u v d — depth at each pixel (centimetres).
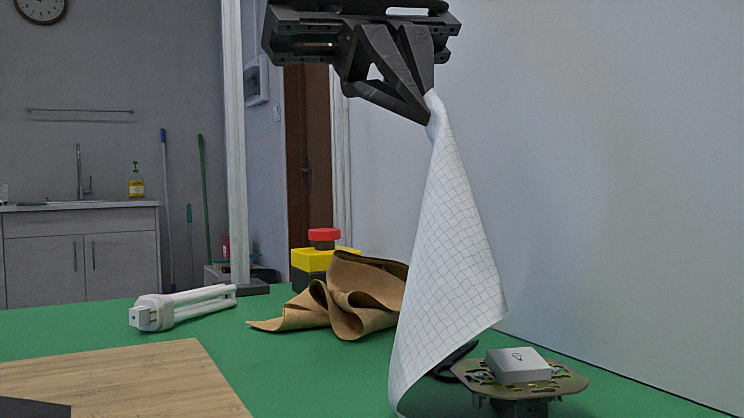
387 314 56.6
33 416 32.3
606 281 44.3
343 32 43.1
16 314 68.6
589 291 45.9
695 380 38.1
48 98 390.2
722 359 36.4
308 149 307.2
